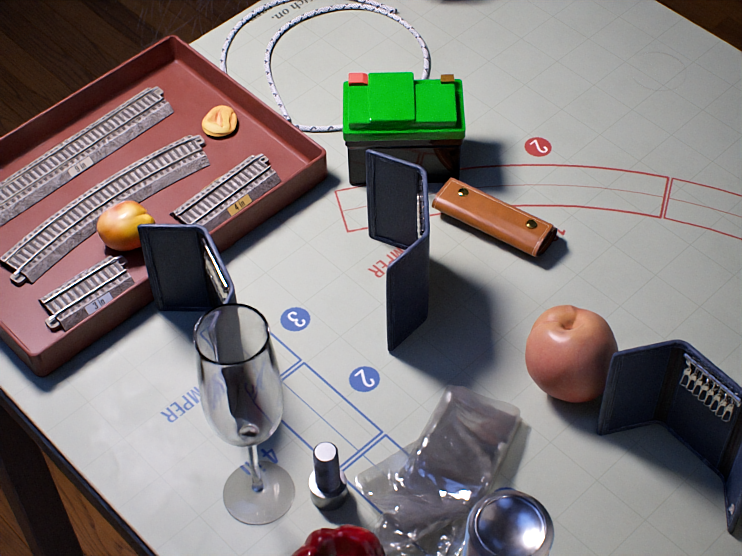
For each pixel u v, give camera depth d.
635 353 1.006
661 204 1.248
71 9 2.750
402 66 1.374
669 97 1.338
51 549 1.662
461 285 1.193
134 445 1.094
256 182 1.257
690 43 1.388
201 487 1.068
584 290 1.186
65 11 2.747
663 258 1.208
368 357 1.145
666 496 1.055
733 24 2.682
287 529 1.043
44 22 2.726
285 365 1.142
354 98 1.227
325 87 1.356
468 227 1.235
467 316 1.171
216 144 1.303
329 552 0.954
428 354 1.146
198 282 1.149
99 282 1.186
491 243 1.222
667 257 1.208
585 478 1.067
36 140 1.304
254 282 1.199
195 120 1.324
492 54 1.382
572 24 1.410
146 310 1.181
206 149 1.299
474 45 1.392
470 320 1.168
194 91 1.350
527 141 1.303
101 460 1.086
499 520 0.880
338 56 1.385
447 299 1.183
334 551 0.956
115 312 1.154
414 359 1.143
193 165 1.278
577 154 1.291
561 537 1.035
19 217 1.248
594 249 1.216
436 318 1.170
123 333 1.166
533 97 1.341
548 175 1.274
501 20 1.416
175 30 2.702
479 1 1.436
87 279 1.188
